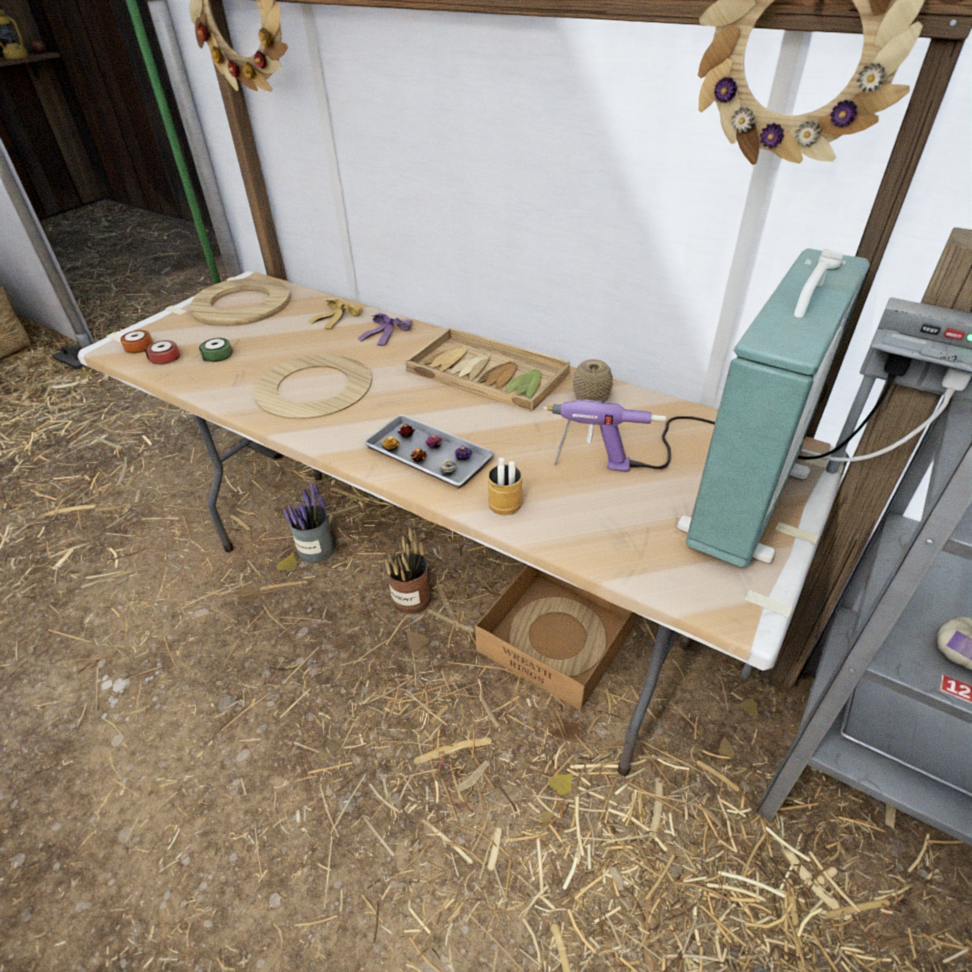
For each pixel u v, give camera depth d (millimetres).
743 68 1057
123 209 4799
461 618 1990
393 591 1960
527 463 1370
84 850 1516
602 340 1639
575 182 1443
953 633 1119
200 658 1900
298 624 1984
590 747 1679
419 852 1500
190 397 1580
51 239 4380
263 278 2042
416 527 2285
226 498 2416
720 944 1357
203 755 1682
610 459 1345
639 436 1433
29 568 2175
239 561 2181
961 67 1008
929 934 1364
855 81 991
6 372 3113
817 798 1574
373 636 1947
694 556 1168
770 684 1804
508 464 1252
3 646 1944
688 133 1268
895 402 1215
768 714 1738
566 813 1558
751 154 1114
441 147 1570
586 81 1312
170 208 4586
